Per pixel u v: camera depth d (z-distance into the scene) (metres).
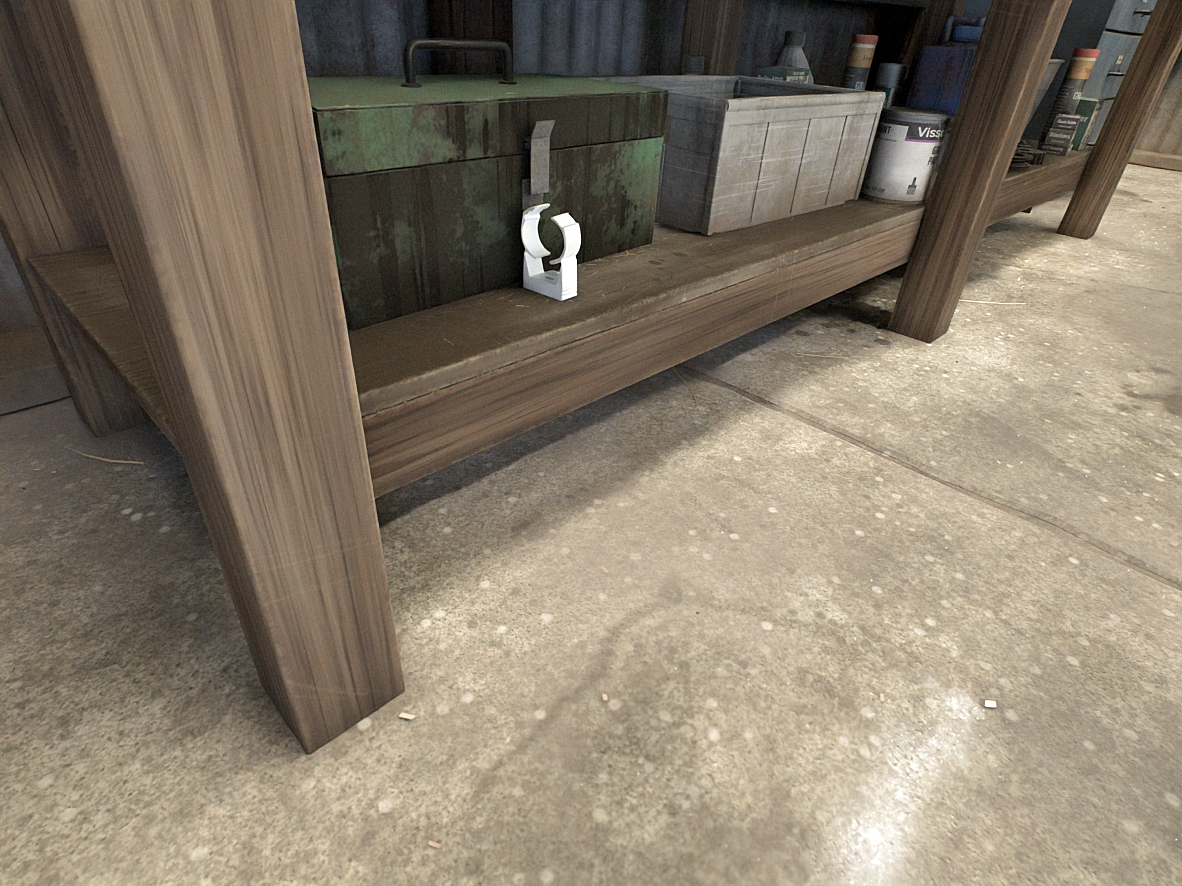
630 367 0.686
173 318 0.288
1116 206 2.265
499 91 0.617
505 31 1.088
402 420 0.503
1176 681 0.566
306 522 0.382
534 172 0.619
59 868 0.401
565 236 0.605
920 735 0.509
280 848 0.417
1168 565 0.693
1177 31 1.583
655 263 0.756
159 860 0.408
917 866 0.428
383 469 0.510
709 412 0.914
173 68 0.251
